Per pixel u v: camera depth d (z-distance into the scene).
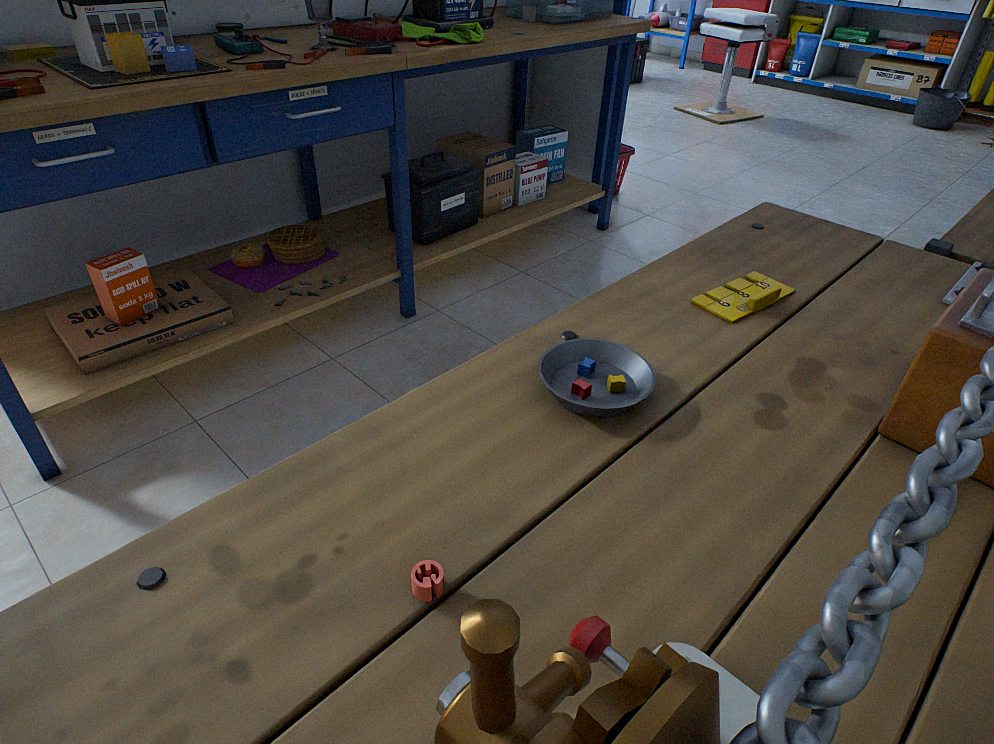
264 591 0.392
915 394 0.494
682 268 0.766
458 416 0.531
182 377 1.936
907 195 3.442
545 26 2.210
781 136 4.281
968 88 4.953
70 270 1.974
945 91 4.635
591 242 2.819
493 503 0.455
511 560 0.417
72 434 1.719
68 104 1.242
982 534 0.448
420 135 2.710
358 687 0.346
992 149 4.204
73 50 1.617
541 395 0.558
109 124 1.339
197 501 1.544
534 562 0.416
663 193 3.341
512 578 0.406
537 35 2.051
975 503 0.472
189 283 1.920
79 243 1.958
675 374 0.590
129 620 0.373
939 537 0.444
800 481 0.484
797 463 0.500
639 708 0.183
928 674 0.365
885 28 5.146
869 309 0.702
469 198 2.381
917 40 5.032
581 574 0.410
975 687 0.358
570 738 0.172
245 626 0.372
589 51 2.750
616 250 2.763
